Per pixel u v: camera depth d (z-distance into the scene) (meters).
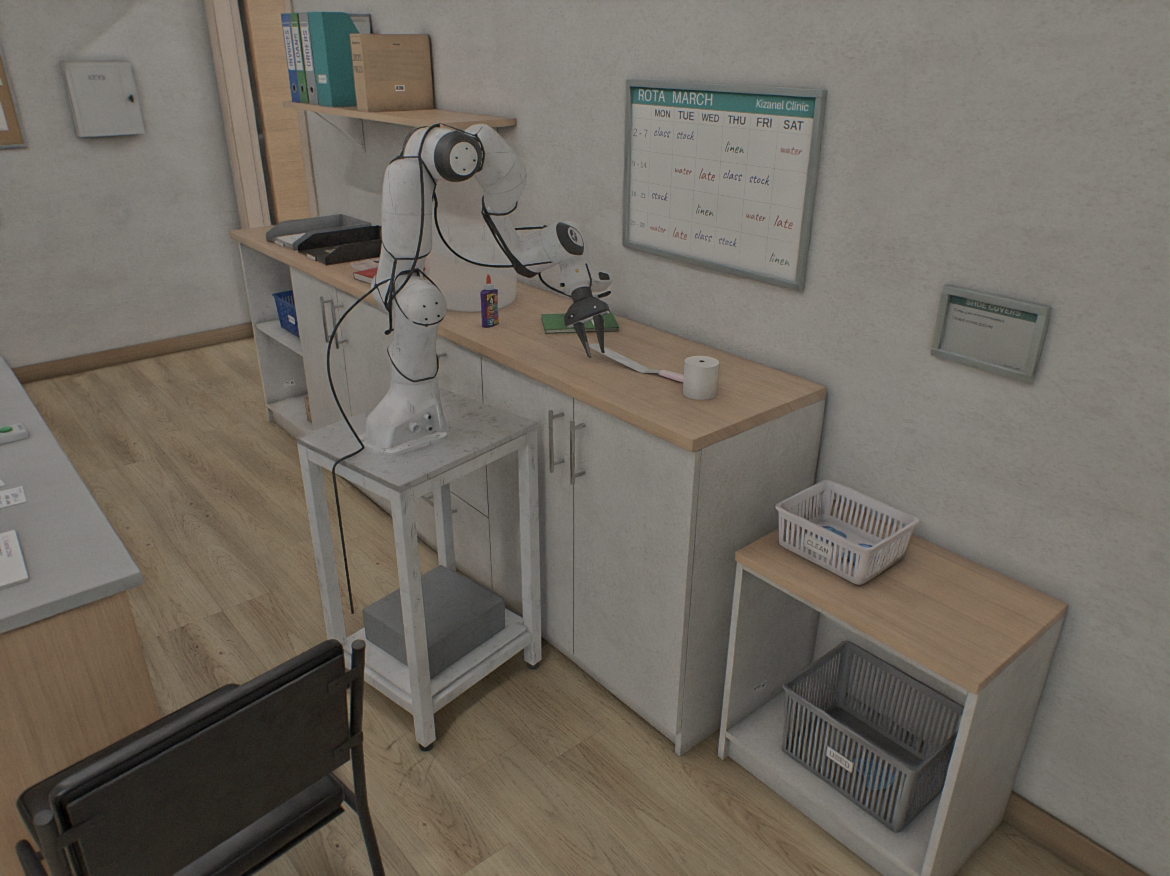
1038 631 1.626
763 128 1.962
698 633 2.007
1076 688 1.756
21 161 4.124
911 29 1.648
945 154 1.664
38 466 1.971
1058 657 1.768
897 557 1.820
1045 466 1.680
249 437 3.850
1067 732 1.799
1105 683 1.706
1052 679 1.792
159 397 4.274
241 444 3.784
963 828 1.758
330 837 1.924
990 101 1.573
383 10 3.089
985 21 1.542
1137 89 1.392
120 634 1.612
